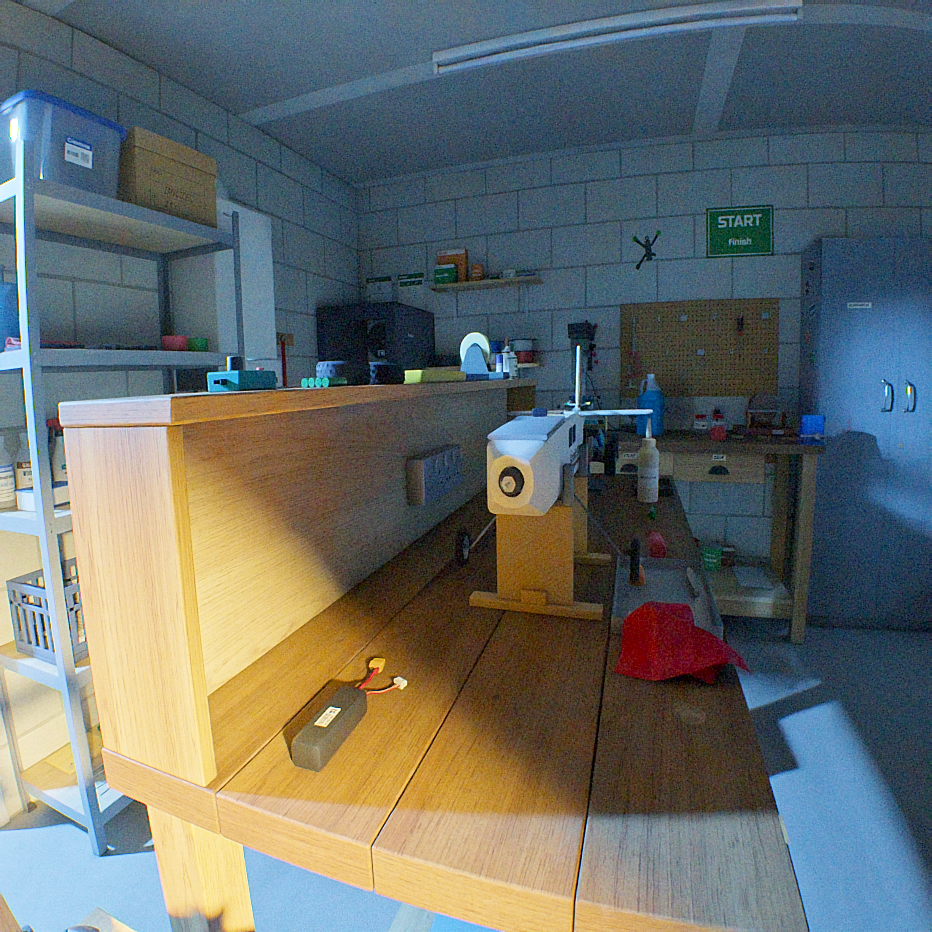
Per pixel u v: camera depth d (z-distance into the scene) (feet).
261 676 2.158
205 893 1.748
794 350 10.070
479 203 11.794
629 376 10.972
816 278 8.931
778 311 10.022
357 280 12.849
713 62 7.374
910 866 4.297
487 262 11.896
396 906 4.593
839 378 8.755
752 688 7.668
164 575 1.466
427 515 4.172
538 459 2.161
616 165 10.765
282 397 1.824
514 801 1.473
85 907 4.325
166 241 6.768
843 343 8.669
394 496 3.592
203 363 6.404
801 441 8.369
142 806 5.681
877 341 8.474
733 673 2.048
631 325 10.978
